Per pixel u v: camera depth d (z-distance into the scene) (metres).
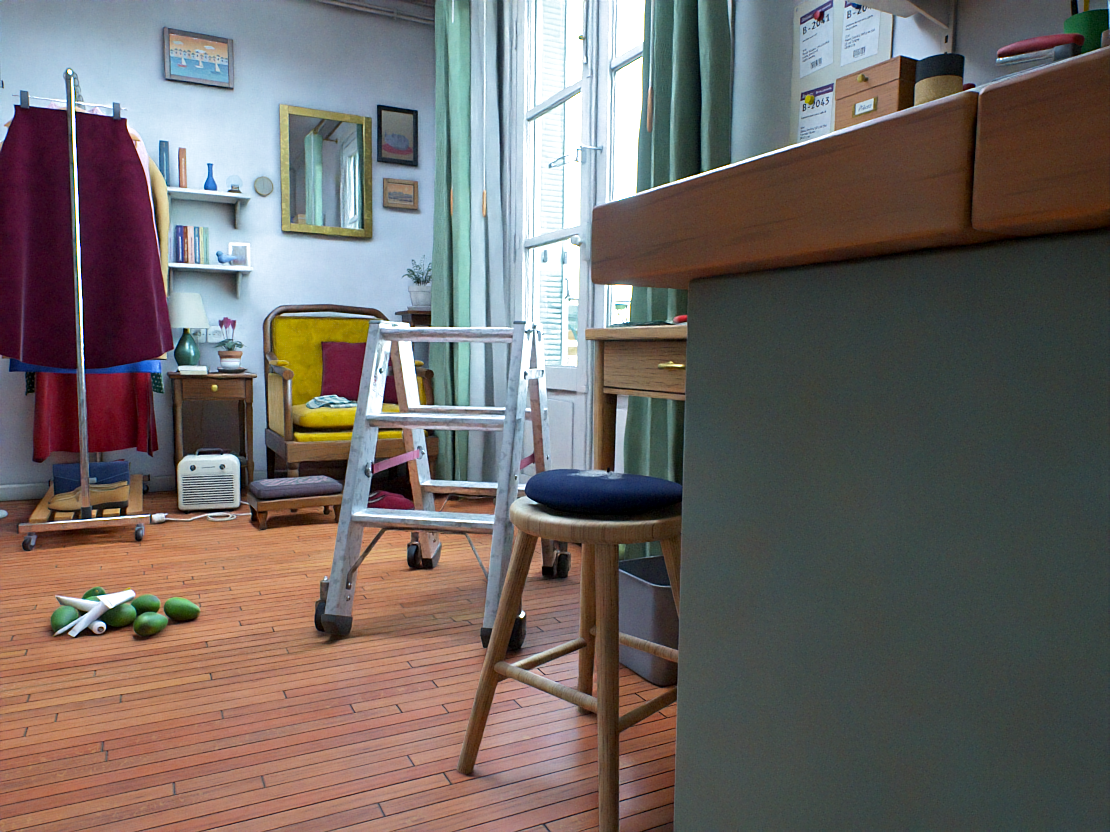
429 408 2.268
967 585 0.174
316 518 3.254
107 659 1.764
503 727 1.468
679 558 1.283
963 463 0.174
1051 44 1.209
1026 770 0.163
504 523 1.854
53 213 2.702
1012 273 0.163
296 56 3.959
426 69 4.262
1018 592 0.163
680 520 1.203
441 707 1.547
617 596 1.158
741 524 0.239
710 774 0.256
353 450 1.980
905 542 0.188
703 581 0.257
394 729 1.455
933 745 0.182
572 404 3.088
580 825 1.167
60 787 1.251
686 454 0.263
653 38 2.164
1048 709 0.159
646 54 2.166
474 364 3.562
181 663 1.747
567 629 1.989
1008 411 0.164
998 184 0.149
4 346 2.637
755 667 0.236
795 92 1.971
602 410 1.777
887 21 1.725
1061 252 0.154
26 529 2.679
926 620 0.183
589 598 1.442
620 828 1.161
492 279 3.522
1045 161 0.141
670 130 2.003
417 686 1.642
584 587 1.438
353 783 1.273
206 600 2.184
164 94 3.709
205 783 1.268
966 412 0.173
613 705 1.127
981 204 0.152
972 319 0.171
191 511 3.364
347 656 1.798
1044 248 0.157
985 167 0.152
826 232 0.187
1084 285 0.150
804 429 0.215
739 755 0.243
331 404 3.538
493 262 3.510
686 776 0.268
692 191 0.232
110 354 2.793
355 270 4.178
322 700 1.573
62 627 1.909
